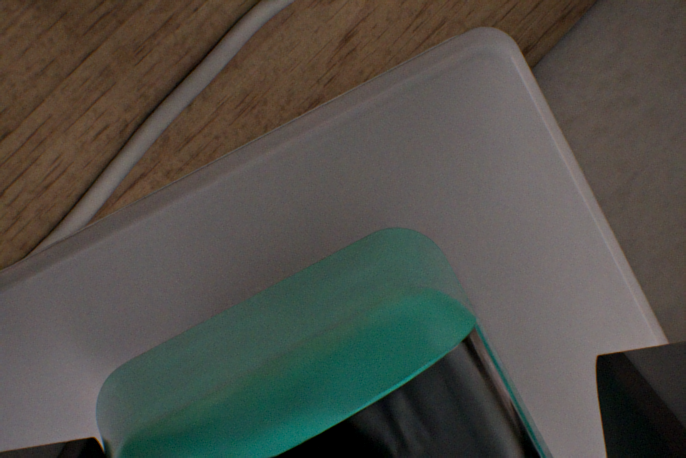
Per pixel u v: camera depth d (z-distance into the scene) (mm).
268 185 122
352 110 123
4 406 121
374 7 466
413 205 122
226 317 105
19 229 414
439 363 78
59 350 121
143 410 85
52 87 406
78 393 120
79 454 98
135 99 424
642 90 490
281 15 445
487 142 123
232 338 94
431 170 122
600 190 467
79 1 402
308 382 75
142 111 426
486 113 124
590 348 124
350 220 121
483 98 124
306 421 74
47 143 411
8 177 407
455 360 78
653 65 495
